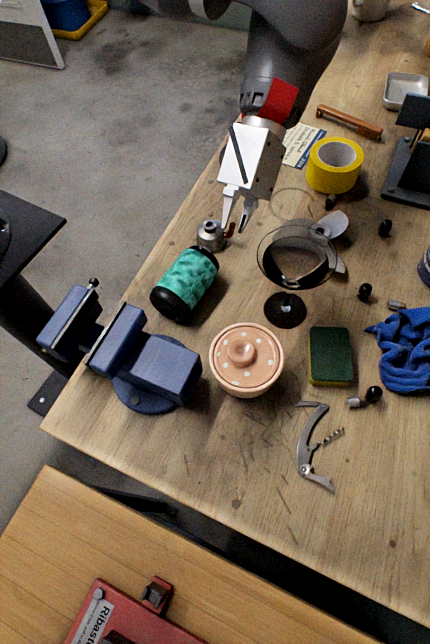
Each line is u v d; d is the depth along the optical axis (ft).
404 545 1.683
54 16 9.456
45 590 1.686
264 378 1.827
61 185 7.141
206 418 2.004
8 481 4.717
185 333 2.245
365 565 1.658
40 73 8.977
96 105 8.247
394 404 1.977
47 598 1.672
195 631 1.586
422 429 1.909
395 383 1.975
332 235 2.356
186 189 6.888
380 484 1.804
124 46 9.308
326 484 1.783
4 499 4.621
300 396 2.028
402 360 2.066
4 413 5.132
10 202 2.678
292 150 2.910
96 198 6.923
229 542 4.266
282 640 1.555
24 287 3.005
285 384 2.064
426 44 3.355
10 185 7.229
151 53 9.085
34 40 8.552
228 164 1.848
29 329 3.247
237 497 1.817
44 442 4.917
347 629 1.558
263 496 1.812
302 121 3.075
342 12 1.549
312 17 1.516
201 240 2.450
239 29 9.321
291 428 1.953
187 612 1.618
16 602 1.671
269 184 1.965
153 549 1.736
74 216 6.748
